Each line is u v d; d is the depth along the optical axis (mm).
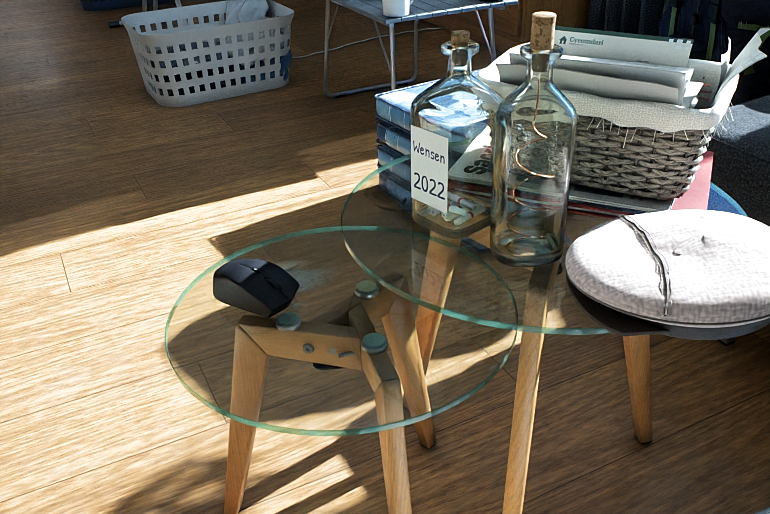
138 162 2271
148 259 1768
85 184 2144
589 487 1140
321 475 1175
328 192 2056
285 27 2752
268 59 2775
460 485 1151
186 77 2741
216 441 1246
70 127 2548
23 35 3675
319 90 2819
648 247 757
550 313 1536
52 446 1246
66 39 3585
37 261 1774
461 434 1245
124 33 3656
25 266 1755
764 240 737
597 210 923
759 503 1106
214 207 1995
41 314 1582
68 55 3337
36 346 1485
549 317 1524
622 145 883
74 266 1749
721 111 822
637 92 839
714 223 772
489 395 1326
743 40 1621
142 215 1966
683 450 1201
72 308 1598
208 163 2250
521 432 880
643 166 894
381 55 3204
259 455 1216
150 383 1379
